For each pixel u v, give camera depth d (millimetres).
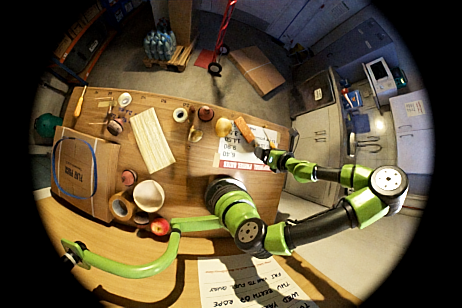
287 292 149
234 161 476
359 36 520
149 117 368
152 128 372
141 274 83
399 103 355
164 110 397
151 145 369
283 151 353
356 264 157
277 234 147
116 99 324
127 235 260
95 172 238
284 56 1918
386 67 381
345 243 310
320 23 1128
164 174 386
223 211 279
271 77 1581
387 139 608
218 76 1417
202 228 281
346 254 236
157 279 151
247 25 1689
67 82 515
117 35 863
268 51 1773
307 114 1406
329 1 605
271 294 152
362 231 349
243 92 1520
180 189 402
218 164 454
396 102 386
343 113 903
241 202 296
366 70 624
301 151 1439
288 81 1854
